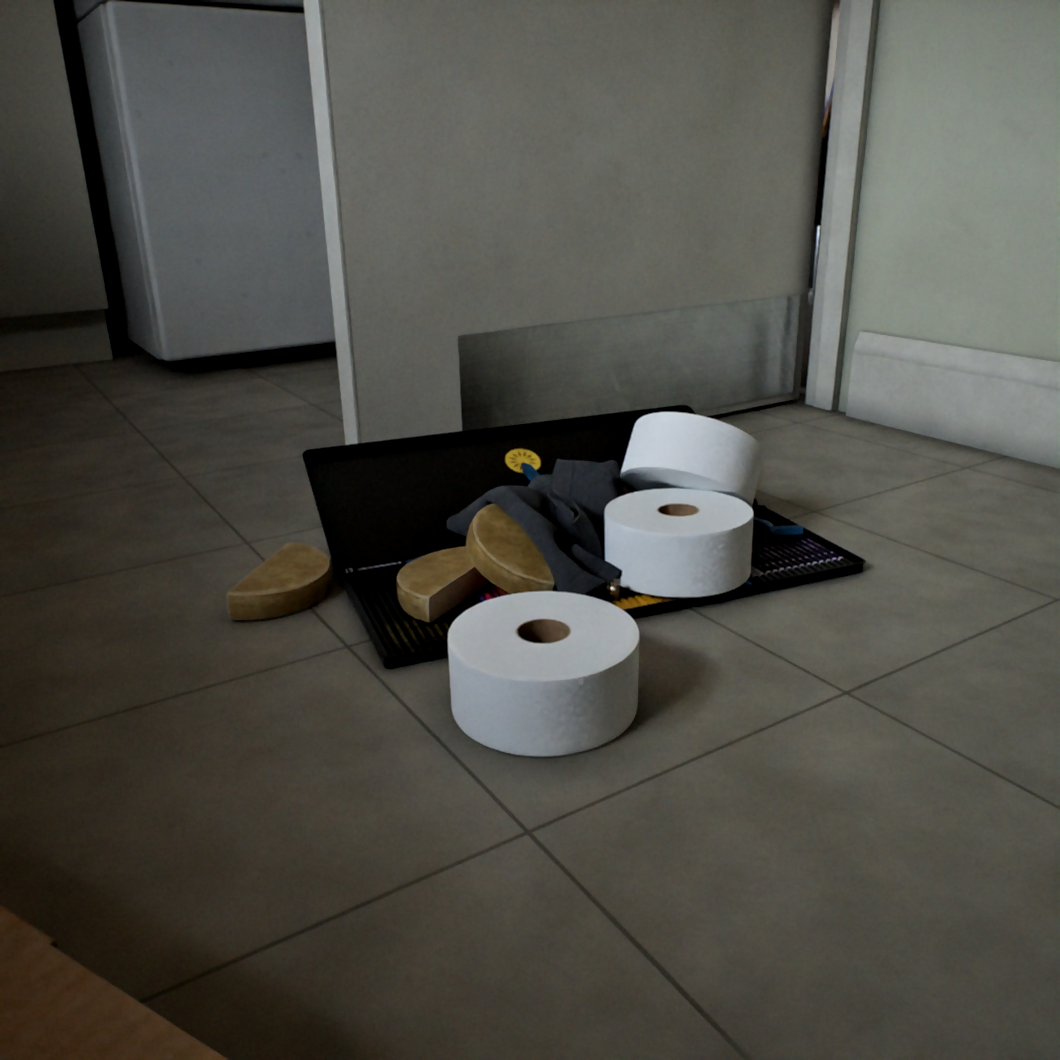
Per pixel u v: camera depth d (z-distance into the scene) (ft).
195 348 6.370
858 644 2.731
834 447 4.609
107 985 1.210
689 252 4.706
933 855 1.898
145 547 3.540
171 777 2.190
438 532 3.434
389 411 4.071
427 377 4.122
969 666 2.601
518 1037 1.519
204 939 1.725
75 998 1.192
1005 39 4.089
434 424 4.211
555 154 4.135
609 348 4.609
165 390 6.093
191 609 3.030
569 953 1.679
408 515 3.471
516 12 3.845
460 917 1.765
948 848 1.917
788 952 1.672
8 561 3.436
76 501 4.053
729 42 4.458
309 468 3.561
